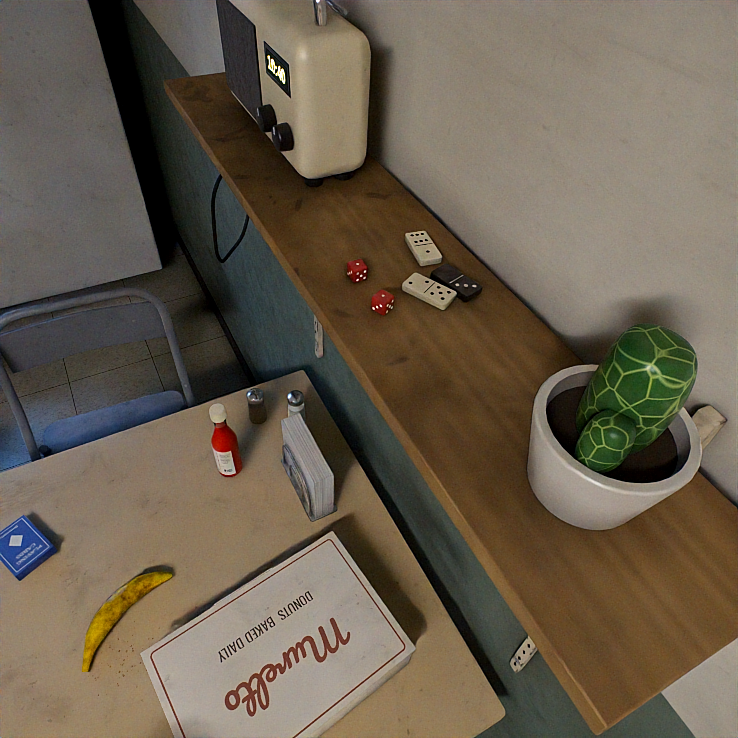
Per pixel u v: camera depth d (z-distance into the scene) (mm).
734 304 373
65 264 2380
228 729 771
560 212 482
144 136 2683
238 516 1050
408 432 431
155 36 1728
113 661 882
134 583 929
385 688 874
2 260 2252
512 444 428
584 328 500
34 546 977
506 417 445
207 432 1172
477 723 850
